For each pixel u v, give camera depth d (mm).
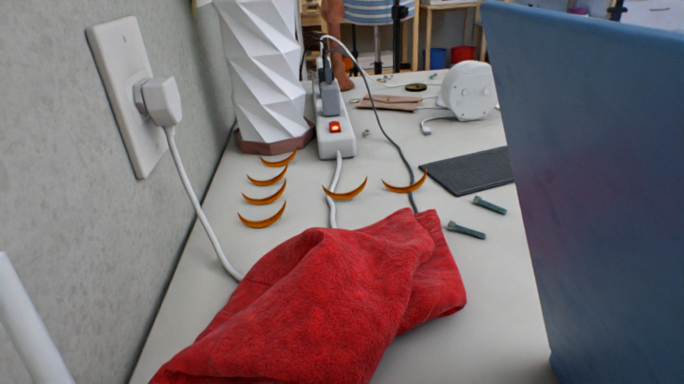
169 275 395
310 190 500
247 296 324
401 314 279
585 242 148
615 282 137
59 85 253
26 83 225
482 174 502
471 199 460
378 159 567
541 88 135
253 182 520
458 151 575
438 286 304
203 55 604
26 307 127
